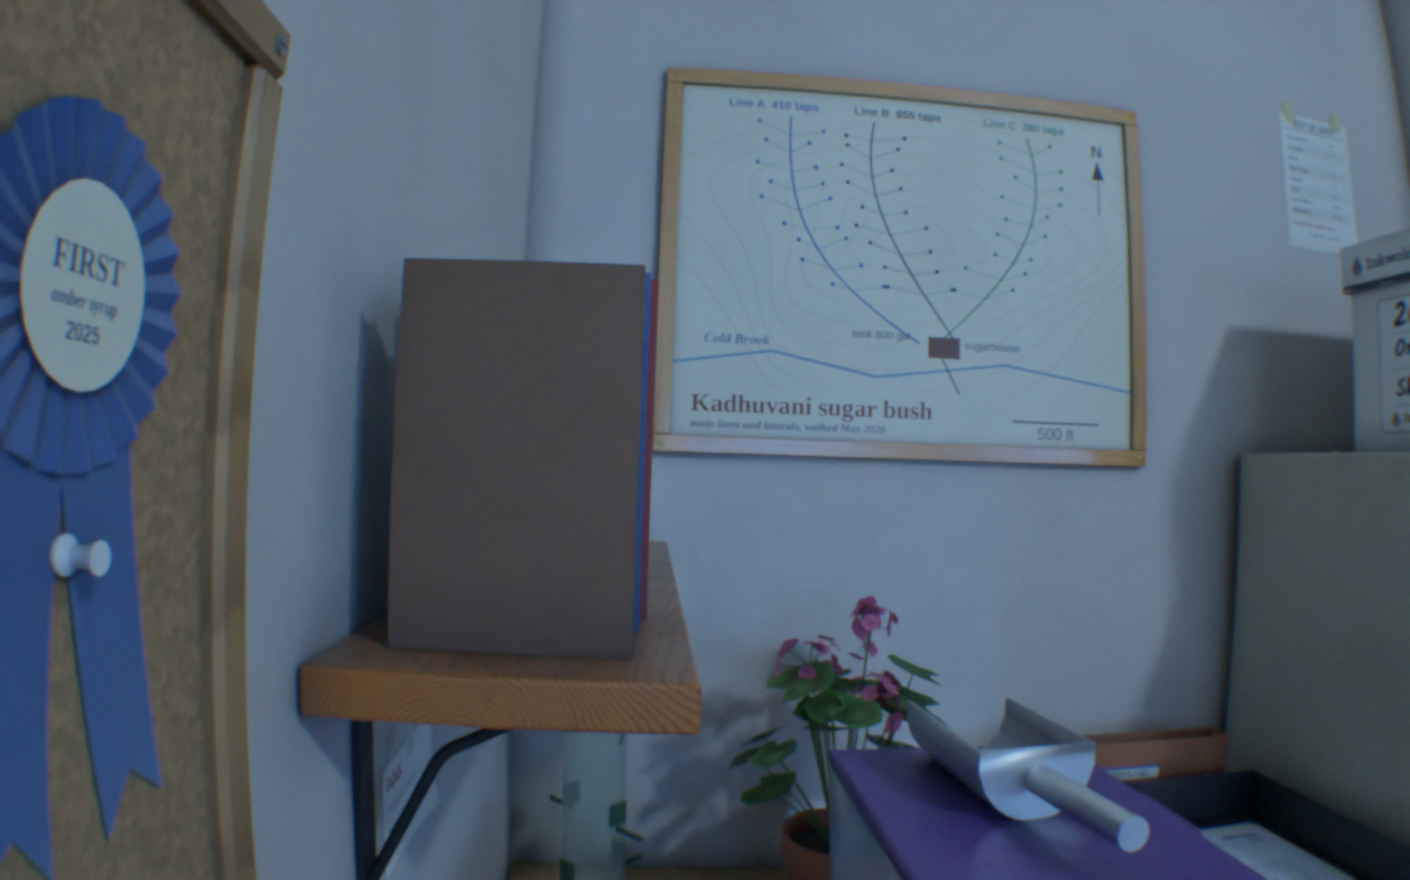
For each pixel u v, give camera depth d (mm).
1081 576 1083
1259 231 1119
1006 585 1077
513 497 417
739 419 1057
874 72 1093
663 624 509
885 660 1064
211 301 262
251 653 322
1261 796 932
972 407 1075
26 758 164
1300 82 1135
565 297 422
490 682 370
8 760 157
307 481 383
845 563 1066
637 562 484
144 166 212
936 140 1085
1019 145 1092
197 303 253
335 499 421
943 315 1077
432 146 574
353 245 430
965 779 583
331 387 410
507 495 417
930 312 1076
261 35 264
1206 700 1088
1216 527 1098
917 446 1060
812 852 826
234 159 267
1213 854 476
